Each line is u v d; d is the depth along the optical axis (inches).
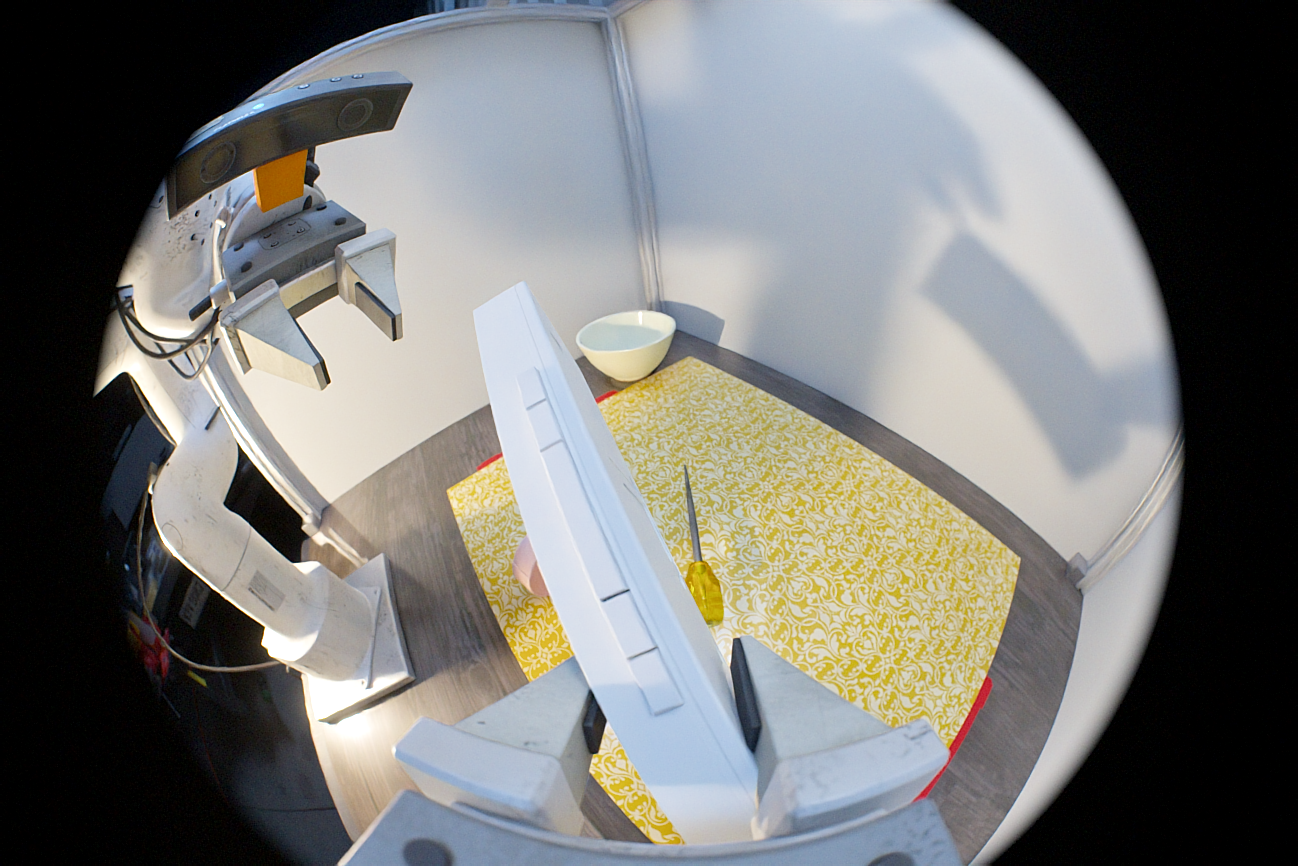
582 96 13.47
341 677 7.76
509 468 3.00
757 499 13.67
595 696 2.30
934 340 10.89
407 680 8.81
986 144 3.30
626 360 18.98
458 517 15.12
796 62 6.68
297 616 6.77
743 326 21.03
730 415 17.90
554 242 19.30
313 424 14.55
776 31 5.60
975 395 10.04
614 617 2.24
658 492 14.76
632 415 19.05
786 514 12.87
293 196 2.28
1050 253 3.66
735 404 18.55
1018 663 4.85
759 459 15.29
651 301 25.79
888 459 13.93
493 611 11.35
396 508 16.16
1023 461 8.45
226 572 4.18
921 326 11.16
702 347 24.11
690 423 17.86
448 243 15.27
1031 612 5.91
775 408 17.84
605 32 9.88
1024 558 7.73
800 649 8.89
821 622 9.38
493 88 10.35
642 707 2.02
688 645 2.16
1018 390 7.80
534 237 18.31
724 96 10.81
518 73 10.31
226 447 5.73
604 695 2.10
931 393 12.23
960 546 9.60
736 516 13.23
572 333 24.01
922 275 9.81
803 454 15.08
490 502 15.61
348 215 3.46
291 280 2.83
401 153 10.15
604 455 3.24
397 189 11.41
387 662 9.05
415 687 8.86
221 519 4.44
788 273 15.93
